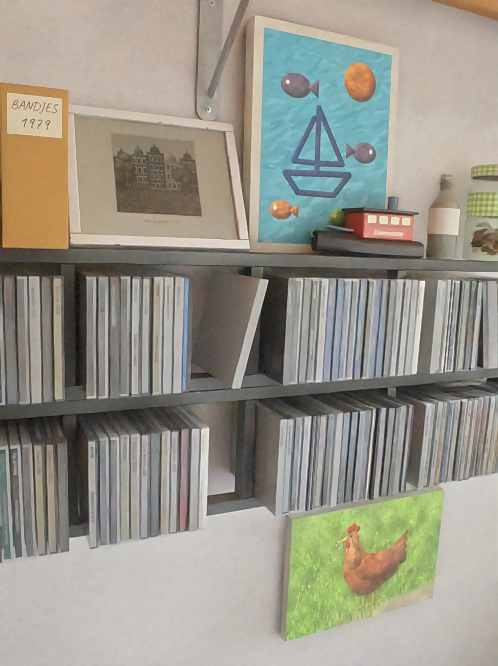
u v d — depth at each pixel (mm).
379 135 785
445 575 1051
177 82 695
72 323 610
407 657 1049
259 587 877
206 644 855
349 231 738
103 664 789
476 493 1046
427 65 842
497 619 1144
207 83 706
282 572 891
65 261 595
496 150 926
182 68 695
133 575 785
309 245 763
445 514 1021
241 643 882
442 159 883
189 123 696
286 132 727
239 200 697
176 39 686
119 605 784
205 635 851
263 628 895
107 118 657
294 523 861
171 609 819
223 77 718
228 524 834
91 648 777
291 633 892
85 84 652
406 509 953
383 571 954
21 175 531
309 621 904
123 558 774
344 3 769
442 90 861
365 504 918
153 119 677
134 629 800
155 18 671
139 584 791
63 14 629
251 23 698
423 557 988
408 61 827
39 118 529
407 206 870
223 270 763
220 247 670
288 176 736
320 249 726
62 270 597
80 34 640
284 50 711
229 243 676
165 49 682
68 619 756
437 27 838
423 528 977
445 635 1083
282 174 732
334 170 763
